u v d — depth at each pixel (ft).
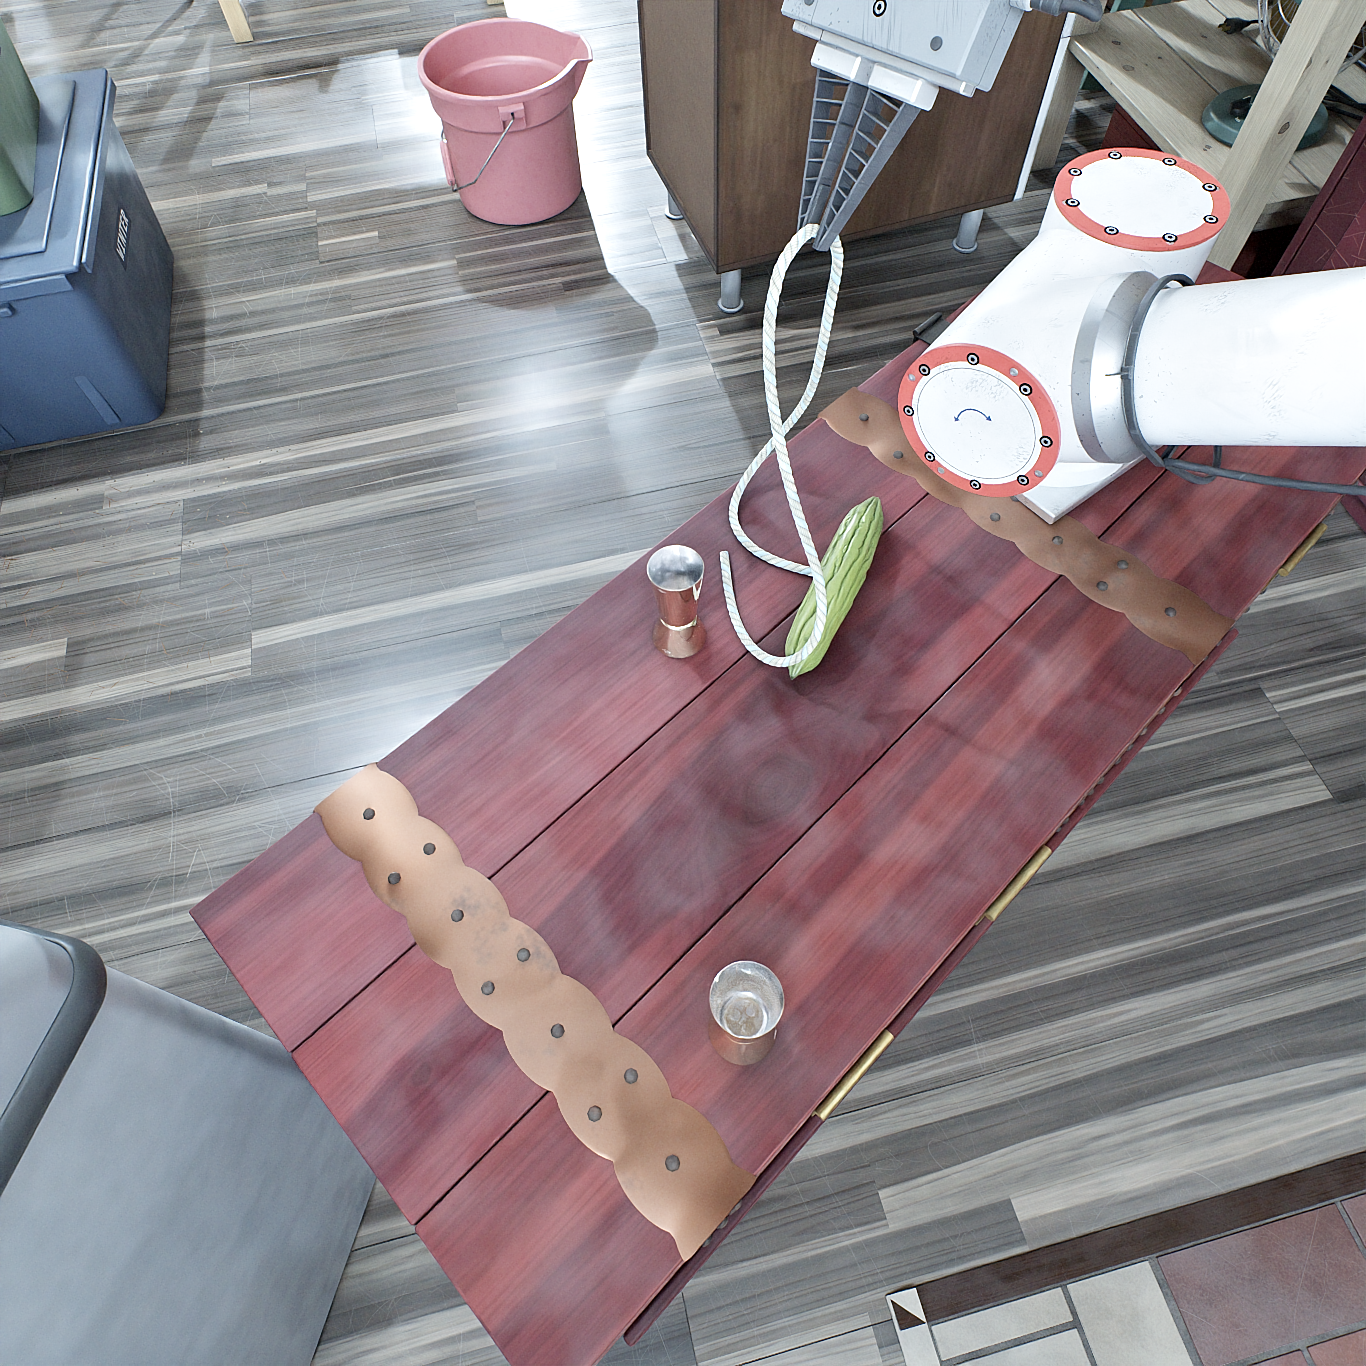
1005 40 1.530
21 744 4.256
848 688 2.309
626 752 2.237
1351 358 1.502
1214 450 2.223
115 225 5.108
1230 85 5.248
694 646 2.358
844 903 2.032
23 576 4.762
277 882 2.096
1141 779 3.995
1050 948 3.641
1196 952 3.615
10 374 4.815
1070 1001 3.537
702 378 5.361
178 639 4.530
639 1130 1.809
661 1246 1.713
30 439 5.197
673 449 5.079
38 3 8.022
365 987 1.978
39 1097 1.587
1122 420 1.818
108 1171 1.834
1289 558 2.602
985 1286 3.060
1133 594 2.422
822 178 1.746
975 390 1.946
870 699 2.291
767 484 2.664
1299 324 1.555
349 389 5.406
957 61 1.490
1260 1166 3.235
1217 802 3.930
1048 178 6.255
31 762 4.206
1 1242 1.592
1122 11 5.712
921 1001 3.225
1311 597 4.451
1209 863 3.796
